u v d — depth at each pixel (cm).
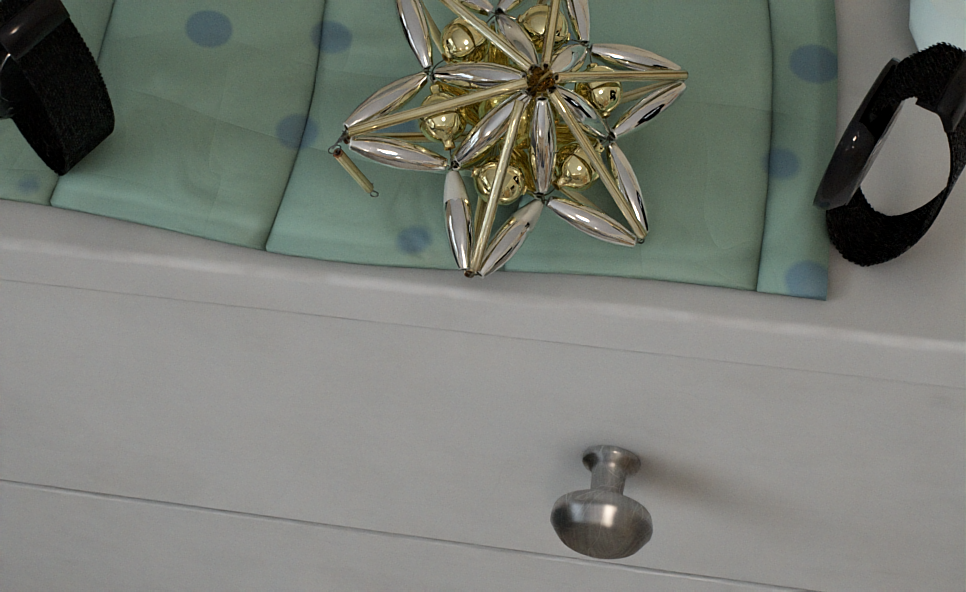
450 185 43.2
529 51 42.8
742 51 48.7
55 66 42.9
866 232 44.8
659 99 45.0
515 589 64.5
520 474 56.0
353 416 54.7
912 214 44.1
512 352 49.3
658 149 46.8
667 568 60.2
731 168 46.2
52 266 47.8
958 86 38.2
